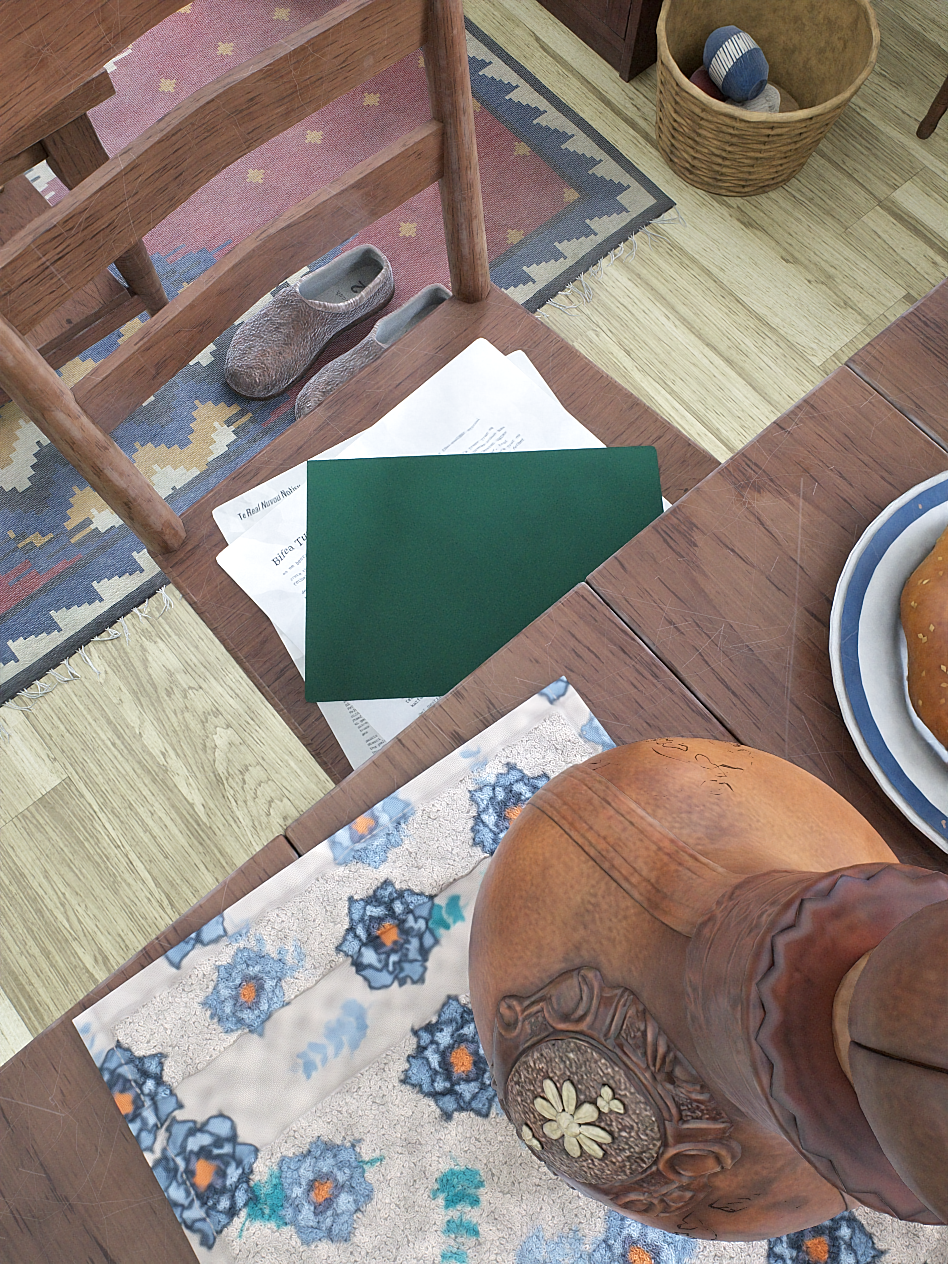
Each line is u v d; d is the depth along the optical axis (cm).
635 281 132.9
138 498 65.1
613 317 131.1
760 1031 14.2
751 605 38.8
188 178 53.0
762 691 37.6
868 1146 13.7
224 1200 31.9
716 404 126.6
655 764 27.3
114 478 62.0
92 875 108.0
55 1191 32.4
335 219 62.8
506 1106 26.0
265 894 34.9
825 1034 14.2
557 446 74.5
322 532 72.2
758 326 130.4
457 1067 33.0
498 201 136.8
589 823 26.0
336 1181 32.0
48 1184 32.4
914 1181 10.7
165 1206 32.2
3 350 49.7
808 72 137.6
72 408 56.0
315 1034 33.4
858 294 131.9
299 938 34.4
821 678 37.8
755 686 37.7
